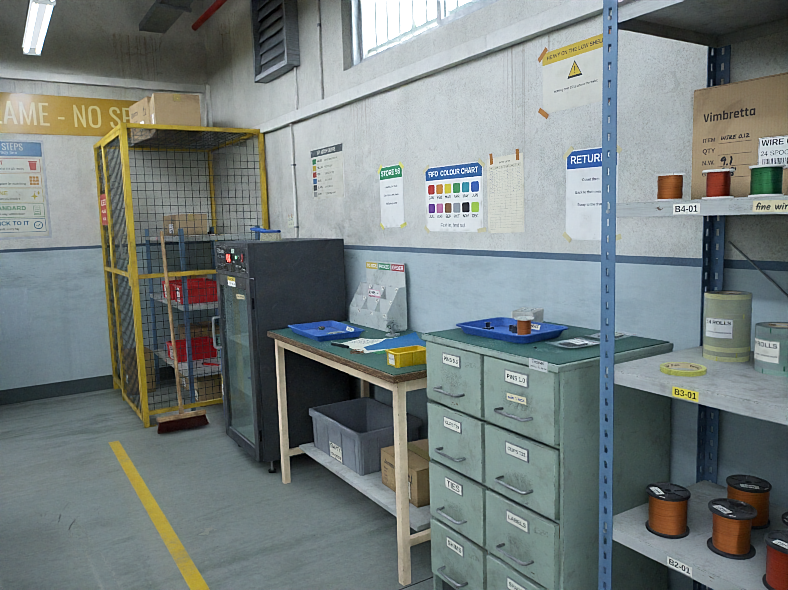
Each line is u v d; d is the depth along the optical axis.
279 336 3.100
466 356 1.995
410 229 3.093
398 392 2.267
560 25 2.167
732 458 1.809
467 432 2.026
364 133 3.382
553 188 2.290
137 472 3.524
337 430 3.016
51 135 4.989
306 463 3.579
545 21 2.200
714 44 1.706
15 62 4.824
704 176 1.552
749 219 1.709
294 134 4.137
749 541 1.449
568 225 2.243
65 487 3.351
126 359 4.725
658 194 1.480
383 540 2.695
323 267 3.487
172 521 2.928
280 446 3.307
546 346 1.901
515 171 2.442
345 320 3.586
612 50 1.473
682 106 1.843
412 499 2.585
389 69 3.124
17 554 2.674
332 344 2.784
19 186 4.902
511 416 1.784
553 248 2.316
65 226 5.094
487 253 2.627
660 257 1.948
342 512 2.965
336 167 3.675
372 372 2.346
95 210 5.198
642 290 2.012
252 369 3.354
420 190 2.993
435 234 2.923
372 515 2.926
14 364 4.989
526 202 2.411
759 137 1.439
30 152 4.921
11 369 4.982
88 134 5.120
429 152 2.906
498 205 2.539
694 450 1.908
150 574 2.488
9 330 4.952
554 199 2.291
